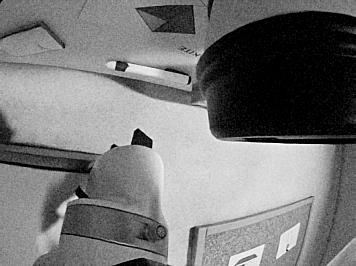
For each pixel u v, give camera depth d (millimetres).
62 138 292
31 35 152
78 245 88
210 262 429
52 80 280
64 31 171
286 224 606
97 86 324
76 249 87
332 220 995
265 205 550
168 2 136
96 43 208
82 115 311
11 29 135
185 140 412
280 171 589
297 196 661
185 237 408
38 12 124
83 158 208
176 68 285
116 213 105
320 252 934
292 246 648
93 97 320
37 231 159
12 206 146
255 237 514
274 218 560
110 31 183
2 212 137
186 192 411
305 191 699
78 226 97
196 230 410
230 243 461
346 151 1006
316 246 861
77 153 278
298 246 685
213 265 434
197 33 183
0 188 139
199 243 405
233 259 467
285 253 624
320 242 896
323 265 947
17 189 152
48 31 157
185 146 412
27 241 150
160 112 385
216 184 452
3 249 127
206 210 437
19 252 140
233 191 479
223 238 449
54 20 145
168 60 258
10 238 137
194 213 421
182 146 408
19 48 173
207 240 424
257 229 516
